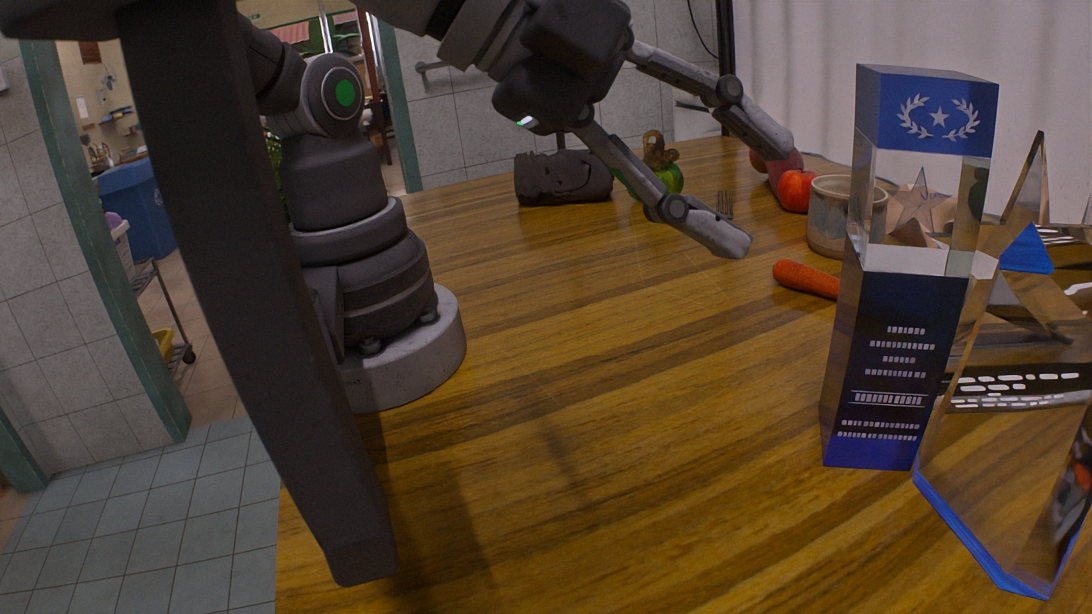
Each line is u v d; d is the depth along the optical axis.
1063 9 0.447
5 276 1.311
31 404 1.498
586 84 0.174
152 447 1.751
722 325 0.503
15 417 1.481
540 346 0.510
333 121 0.386
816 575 0.258
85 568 1.221
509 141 1.773
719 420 0.387
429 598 0.281
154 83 0.088
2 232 1.259
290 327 0.120
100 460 1.687
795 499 0.309
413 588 0.287
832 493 0.307
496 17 0.158
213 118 0.096
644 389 0.433
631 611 0.261
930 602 0.222
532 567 0.295
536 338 0.523
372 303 0.423
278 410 0.127
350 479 0.143
